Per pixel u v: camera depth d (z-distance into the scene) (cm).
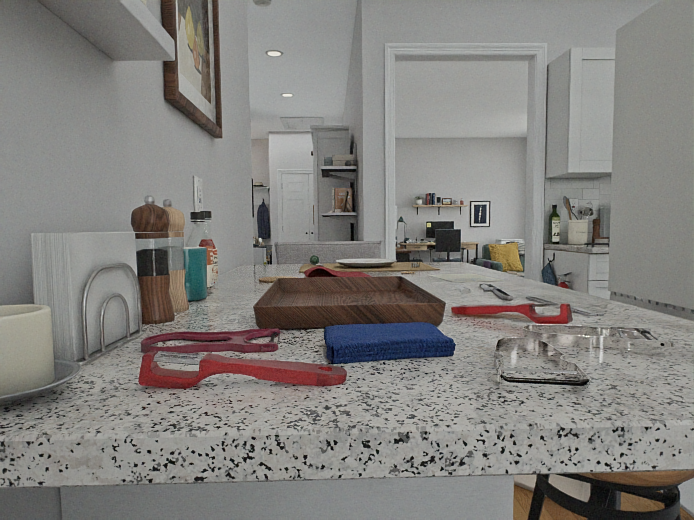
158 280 67.2
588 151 303.2
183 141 107.8
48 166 55.7
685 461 32.2
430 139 945.0
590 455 31.9
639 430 31.9
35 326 36.7
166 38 69.5
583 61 298.8
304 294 92.1
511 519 58.5
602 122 302.1
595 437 31.8
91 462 31.0
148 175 86.6
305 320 61.6
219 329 62.9
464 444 31.6
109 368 45.7
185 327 64.4
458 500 58.1
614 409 34.2
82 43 63.8
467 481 58.0
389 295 89.5
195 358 40.4
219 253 141.6
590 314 69.0
